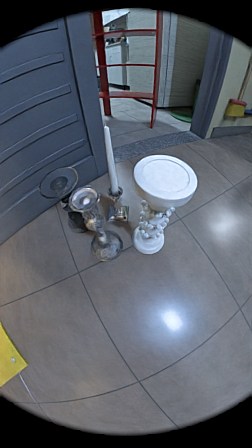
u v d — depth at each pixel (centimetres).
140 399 23.6
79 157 53.9
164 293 42.8
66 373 28.5
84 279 45.8
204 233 52.5
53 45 16.0
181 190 22.3
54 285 44.5
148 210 31.8
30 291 42.9
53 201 58.9
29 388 22.2
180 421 15.6
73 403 21.6
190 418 15.7
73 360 31.5
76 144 48.0
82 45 19.1
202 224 54.4
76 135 45.4
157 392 24.8
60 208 60.5
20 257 49.4
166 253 49.5
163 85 93.0
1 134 27.0
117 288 44.2
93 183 66.8
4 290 42.2
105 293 43.5
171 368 29.5
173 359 31.2
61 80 26.5
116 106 125.9
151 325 37.8
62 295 42.9
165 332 36.3
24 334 34.4
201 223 54.7
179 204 22.9
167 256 48.9
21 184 43.8
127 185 65.3
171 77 87.0
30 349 31.7
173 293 42.6
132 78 113.7
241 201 59.9
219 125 82.1
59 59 20.4
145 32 35.2
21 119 28.3
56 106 32.4
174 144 82.9
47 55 17.8
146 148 80.2
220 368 26.4
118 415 19.5
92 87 32.6
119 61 130.9
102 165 63.2
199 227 53.9
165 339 35.1
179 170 24.9
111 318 39.4
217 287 42.0
